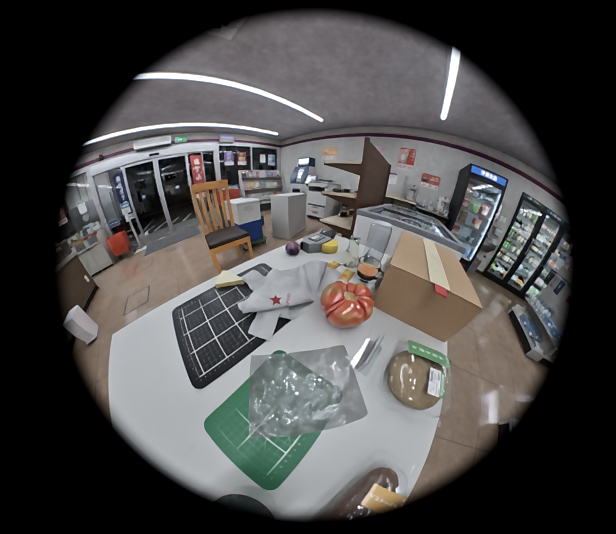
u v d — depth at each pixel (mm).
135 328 148
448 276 206
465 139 1077
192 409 89
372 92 1000
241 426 92
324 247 474
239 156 3131
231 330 215
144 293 955
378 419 109
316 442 88
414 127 1598
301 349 206
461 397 397
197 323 210
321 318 264
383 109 1366
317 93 1218
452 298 167
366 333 236
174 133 1447
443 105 677
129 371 78
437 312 194
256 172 3735
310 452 77
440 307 187
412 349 156
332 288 254
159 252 1760
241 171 3372
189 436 56
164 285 1135
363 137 2374
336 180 3401
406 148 1960
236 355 178
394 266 225
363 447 78
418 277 202
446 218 1785
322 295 253
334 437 94
